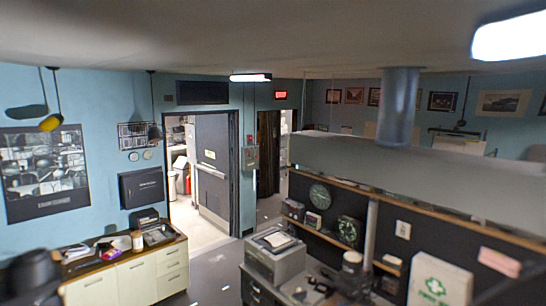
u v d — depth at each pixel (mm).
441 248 1843
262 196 6309
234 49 1196
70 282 2579
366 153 2158
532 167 1636
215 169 4820
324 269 2542
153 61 1838
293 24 709
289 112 8392
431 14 603
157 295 3153
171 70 2948
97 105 3054
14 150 2703
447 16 623
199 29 787
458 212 3662
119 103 3191
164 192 3708
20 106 2679
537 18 590
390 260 1995
